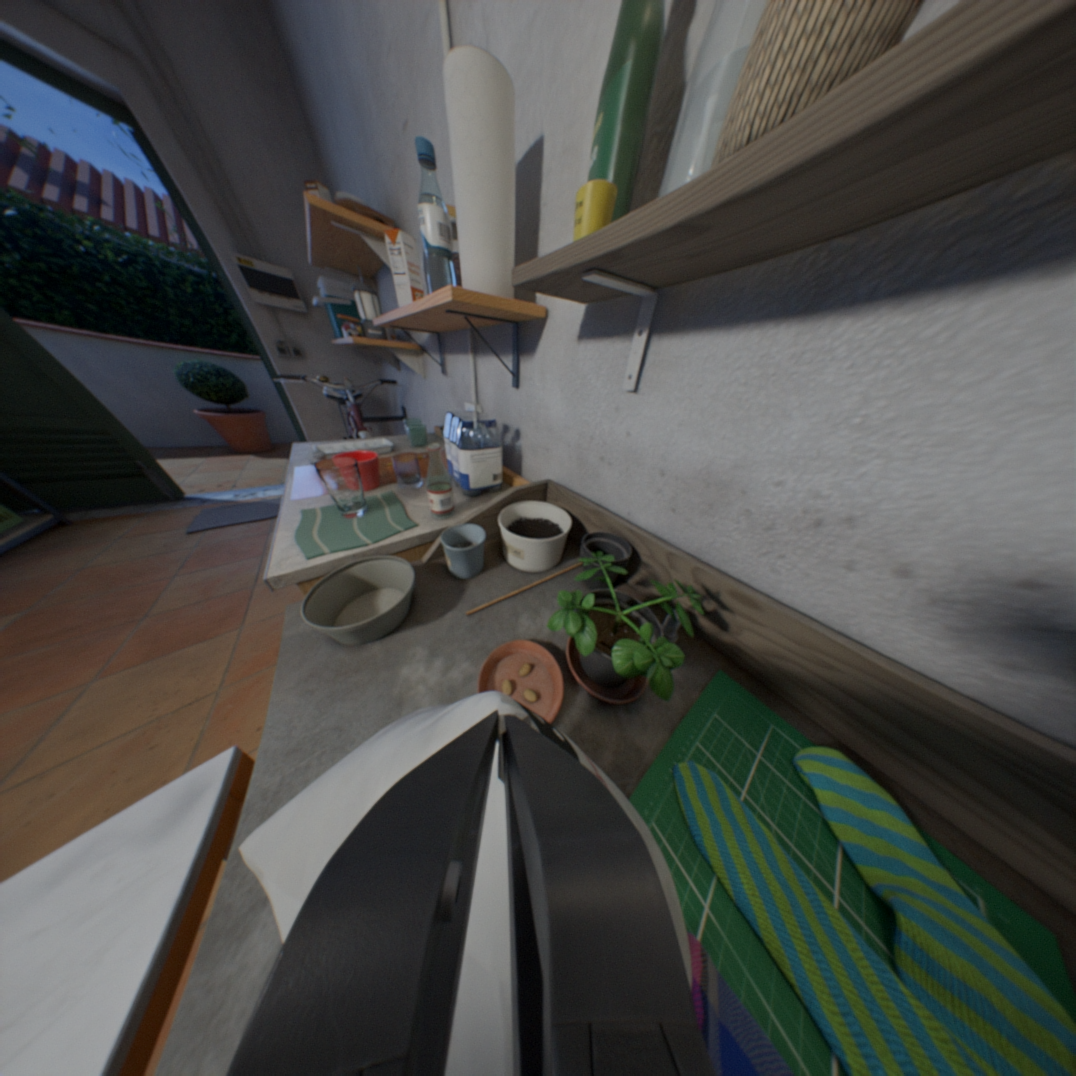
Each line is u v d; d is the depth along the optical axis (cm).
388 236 89.2
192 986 22.0
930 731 28.9
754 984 22.2
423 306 58.0
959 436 25.3
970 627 27.7
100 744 102.0
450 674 36.7
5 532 180.5
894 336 26.3
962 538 26.4
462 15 60.3
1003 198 23.2
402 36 78.4
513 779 7.6
